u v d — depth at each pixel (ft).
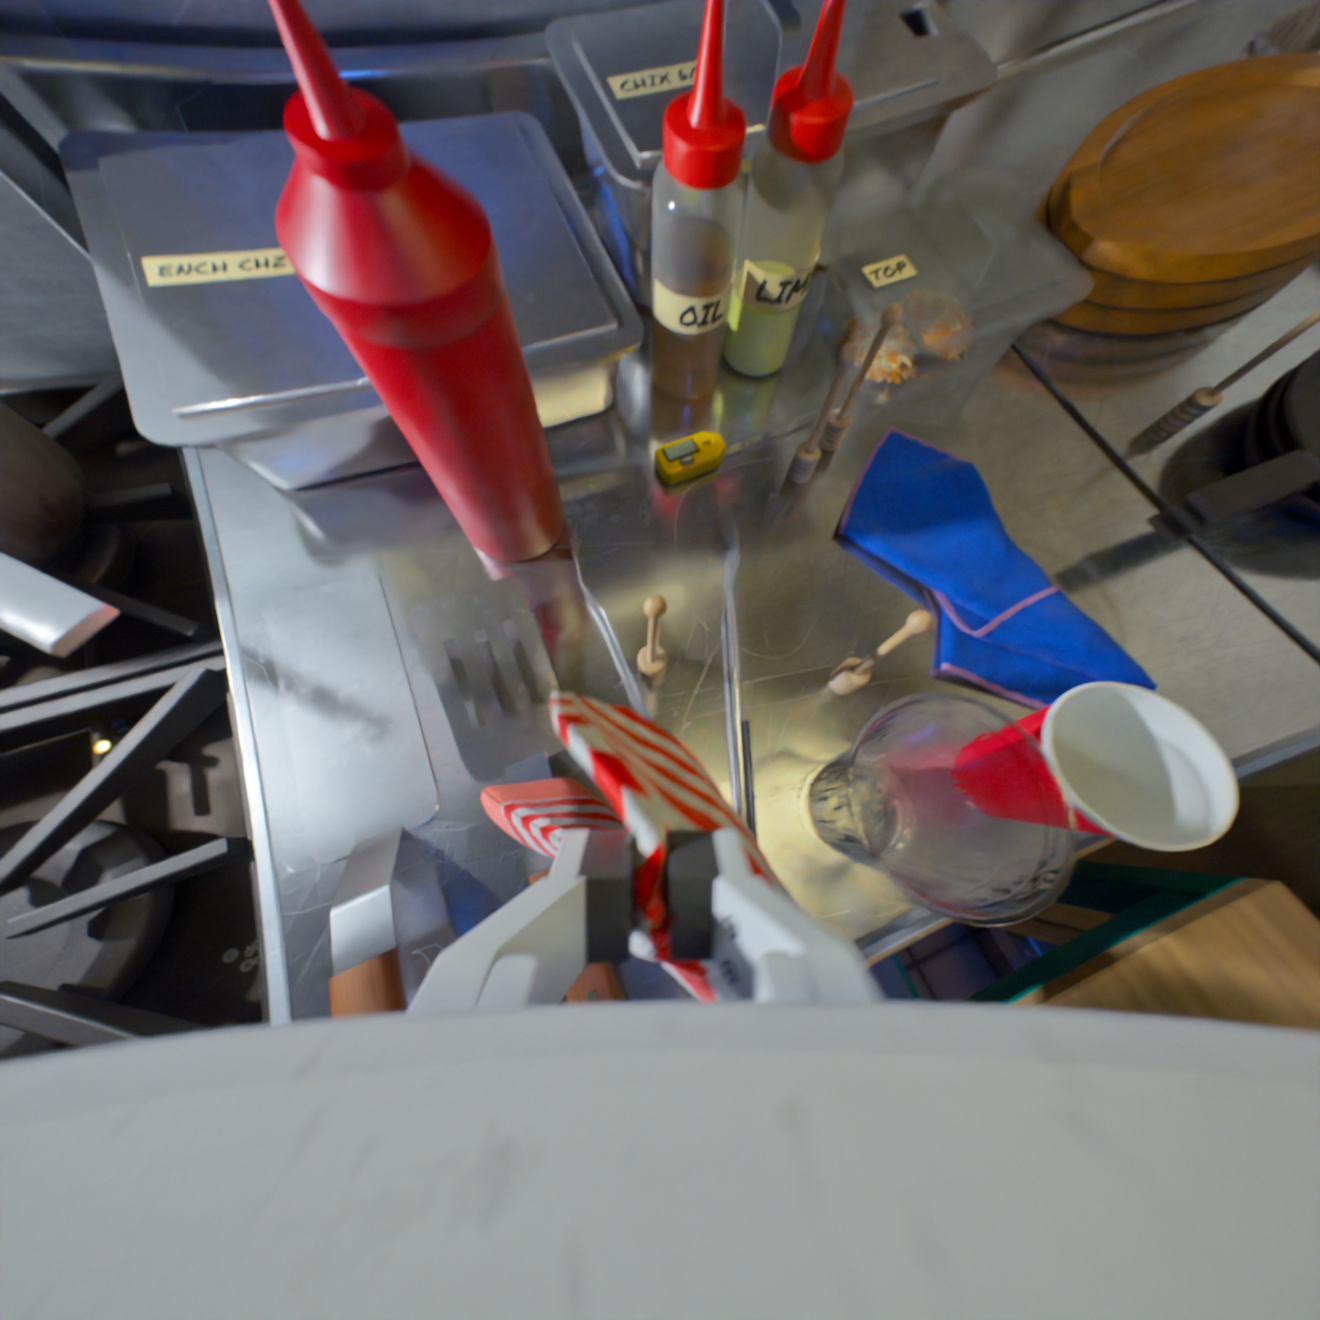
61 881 1.050
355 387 1.058
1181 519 1.180
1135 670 1.100
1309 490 1.294
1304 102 1.605
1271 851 2.711
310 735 1.017
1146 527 1.330
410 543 1.191
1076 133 1.884
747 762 0.982
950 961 3.642
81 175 1.183
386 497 1.231
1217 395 1.374
